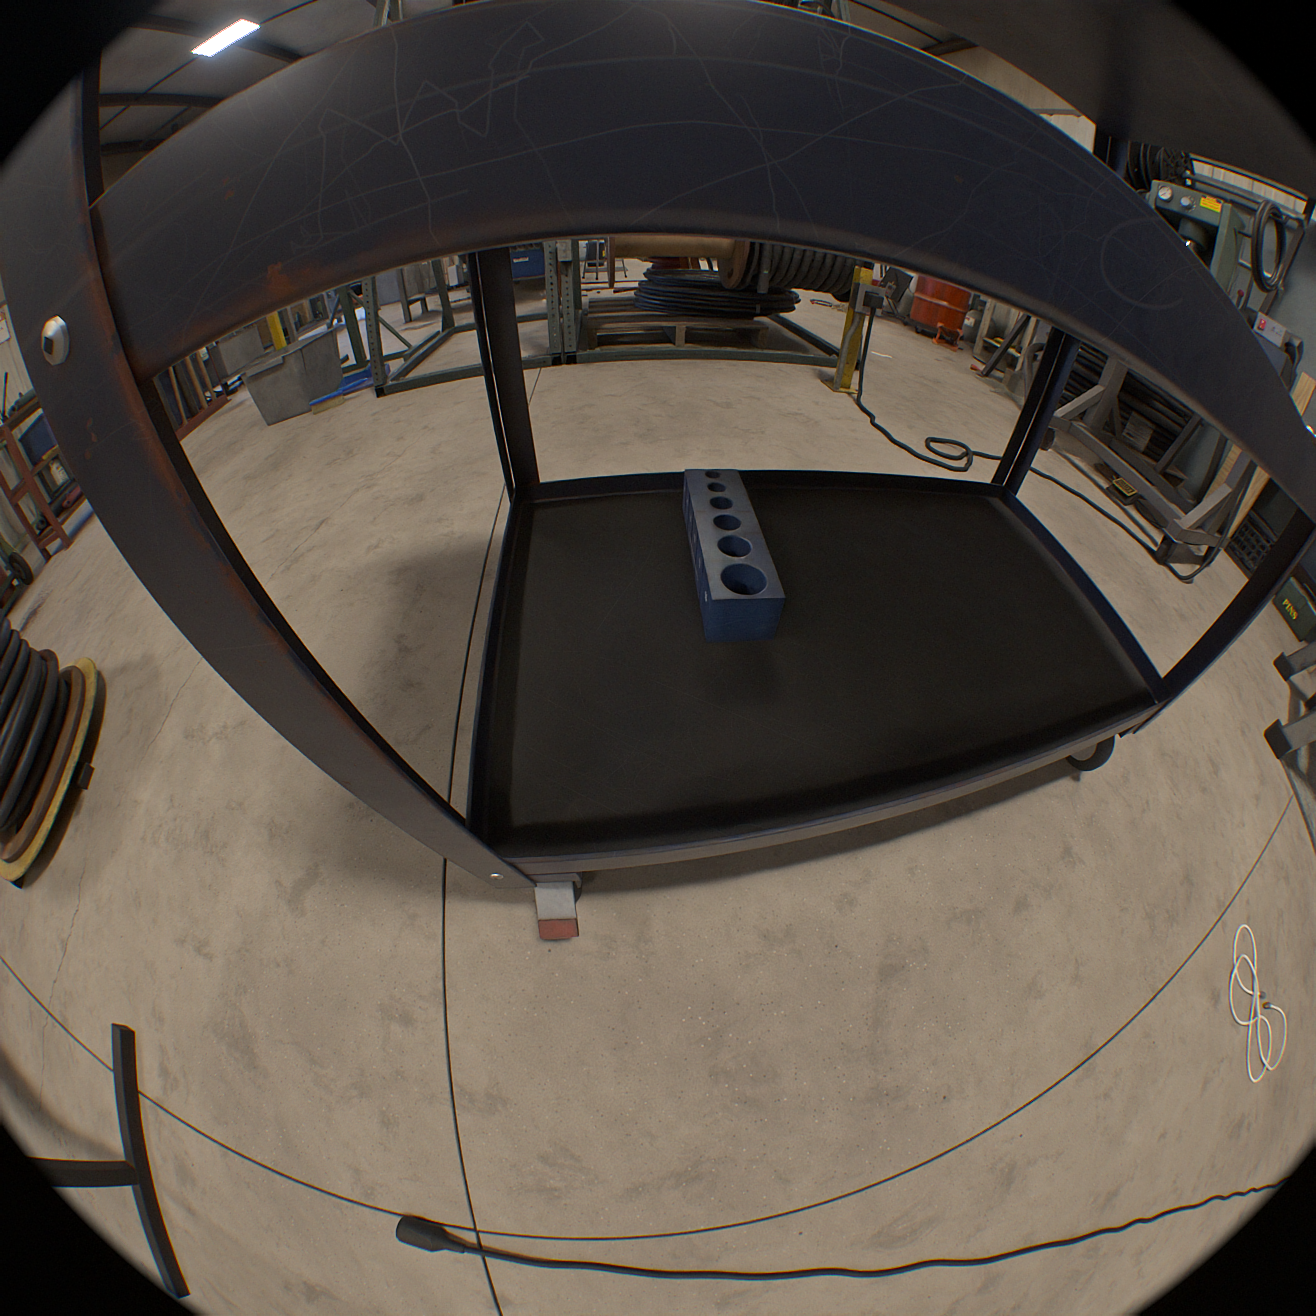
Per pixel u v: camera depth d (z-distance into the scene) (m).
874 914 0.399
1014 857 0.422
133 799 0.387
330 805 0.452
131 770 0.417
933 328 2.585
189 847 0.371
